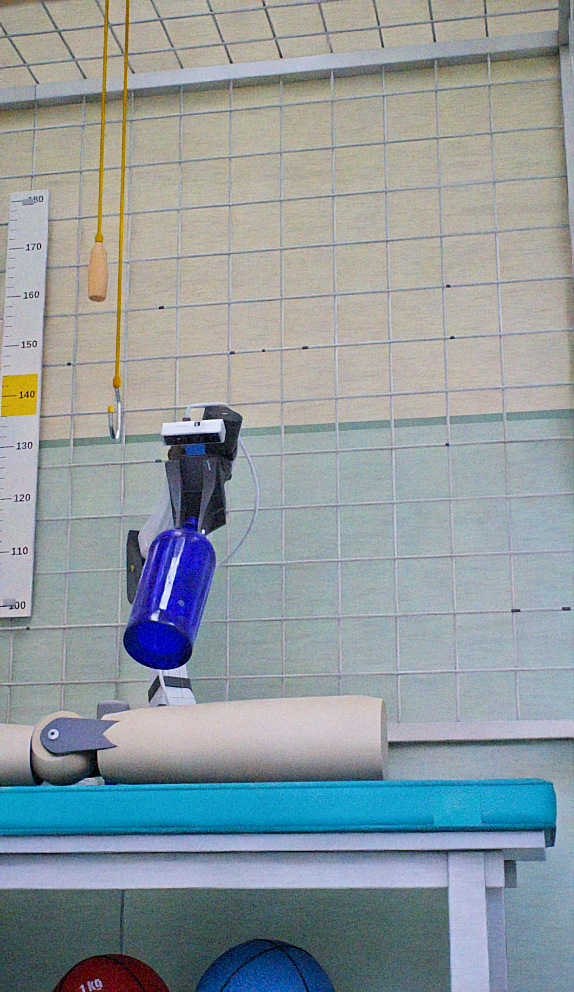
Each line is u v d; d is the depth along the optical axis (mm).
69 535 2620
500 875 1547
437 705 2450
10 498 2640
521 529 2502
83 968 1894
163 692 2170
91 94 2845
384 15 2811
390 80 2772
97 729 1718
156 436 2669
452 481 2546
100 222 2149
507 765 2404
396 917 2374
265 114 2802
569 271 2607
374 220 2702
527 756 2402
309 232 2720
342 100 2742
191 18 2888
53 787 1624
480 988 1516
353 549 2547
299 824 1557
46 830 1603
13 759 1722
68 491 2640
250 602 2556
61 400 2723
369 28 2693
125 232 2790
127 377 2711
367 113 2762
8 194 2859
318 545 2560
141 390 2699
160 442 2665
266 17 2857
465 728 2395
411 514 2544
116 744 1703
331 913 2394
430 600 2499
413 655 2480
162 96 2853
